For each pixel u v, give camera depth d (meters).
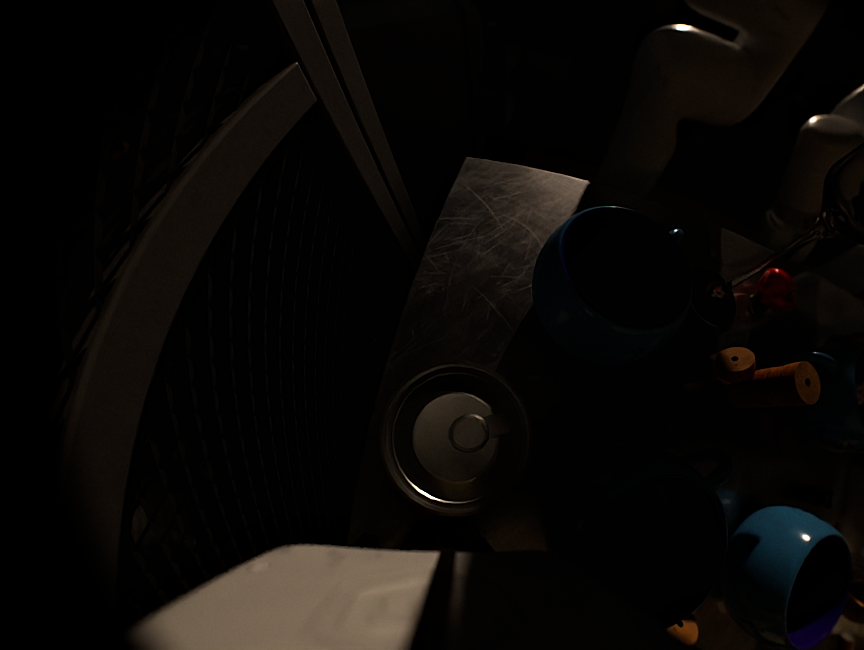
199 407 0.087
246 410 0.396
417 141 0.670
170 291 0.065
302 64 0.083
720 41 0.162
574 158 1.409
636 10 0.858
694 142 1.556
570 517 0.117
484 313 0.190
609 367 0.190
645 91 0.214
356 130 0.140
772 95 1.067
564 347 0.164
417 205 0.921
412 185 0.823
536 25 1.181
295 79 0.084
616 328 0.129
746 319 0.215
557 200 0.223
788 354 0.213
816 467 0.188
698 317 0.209
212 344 0.092
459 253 0.200
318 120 0.116
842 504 0.181
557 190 0.226
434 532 0.135
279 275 0.463
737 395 0.183
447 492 0.126
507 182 0.223
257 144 0.082
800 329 0.222
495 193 0.218
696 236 0.232
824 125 0.167
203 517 0.087
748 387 0.172
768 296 0.204
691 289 0.138
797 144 0.198
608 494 0.112
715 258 0.228
